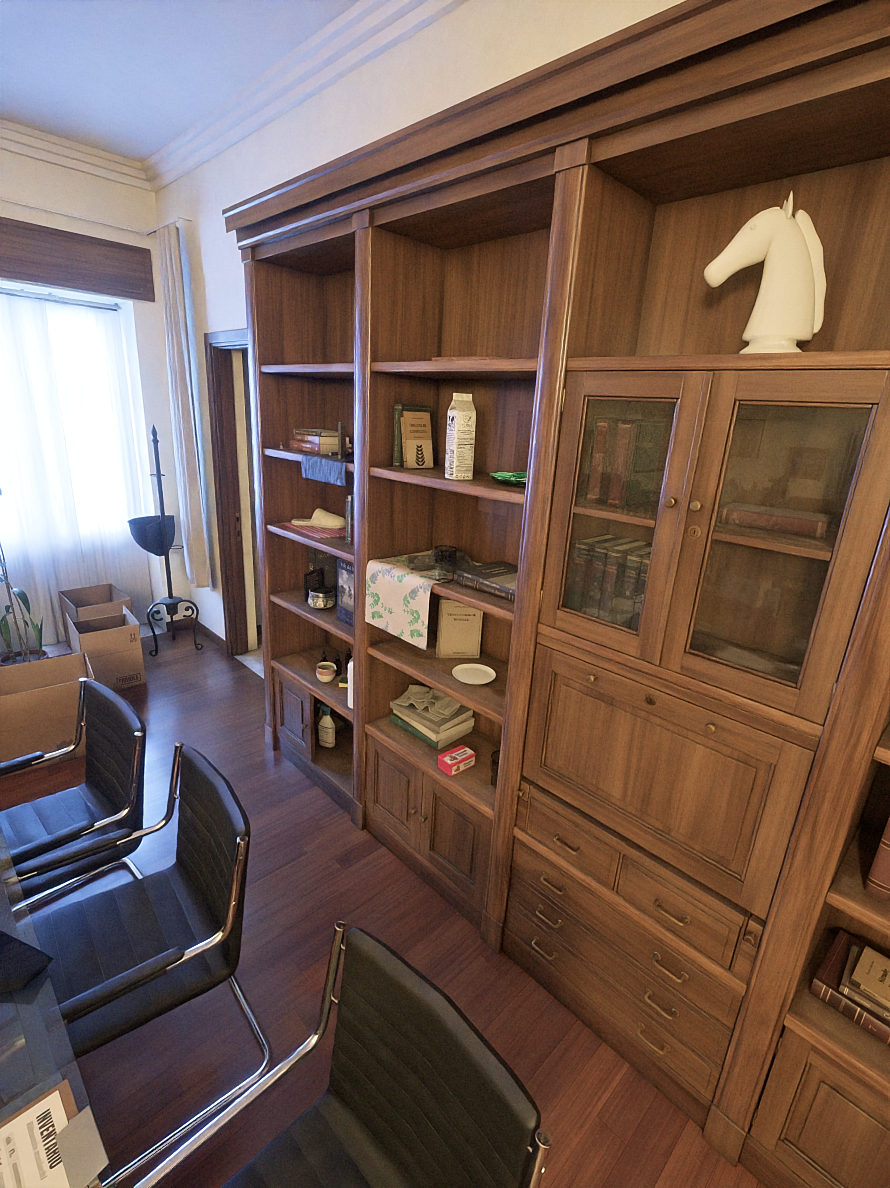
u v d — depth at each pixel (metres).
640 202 1.452
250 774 2.871
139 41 2.326
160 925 1.545
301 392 2.652
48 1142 0.815
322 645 3.118
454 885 2.136
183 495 3.959
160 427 4.112
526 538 1.582
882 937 1.431
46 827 1.854
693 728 1.343
